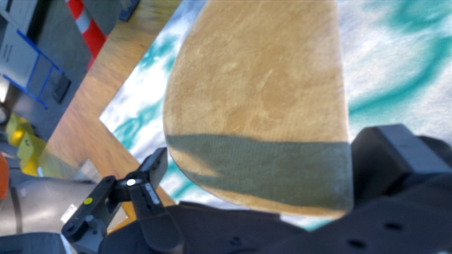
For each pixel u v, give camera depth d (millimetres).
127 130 455
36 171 2143
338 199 57
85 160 580
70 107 691
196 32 82
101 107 548
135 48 469
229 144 79
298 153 63
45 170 794
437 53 164
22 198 362
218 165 84
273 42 63
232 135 77
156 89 403
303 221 219
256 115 70
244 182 77
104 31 1834
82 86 643
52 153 762
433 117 163
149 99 414
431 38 167
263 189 72
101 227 83
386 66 185
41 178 394
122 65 499
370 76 192
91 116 582
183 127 94
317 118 58
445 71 161
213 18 76
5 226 335
